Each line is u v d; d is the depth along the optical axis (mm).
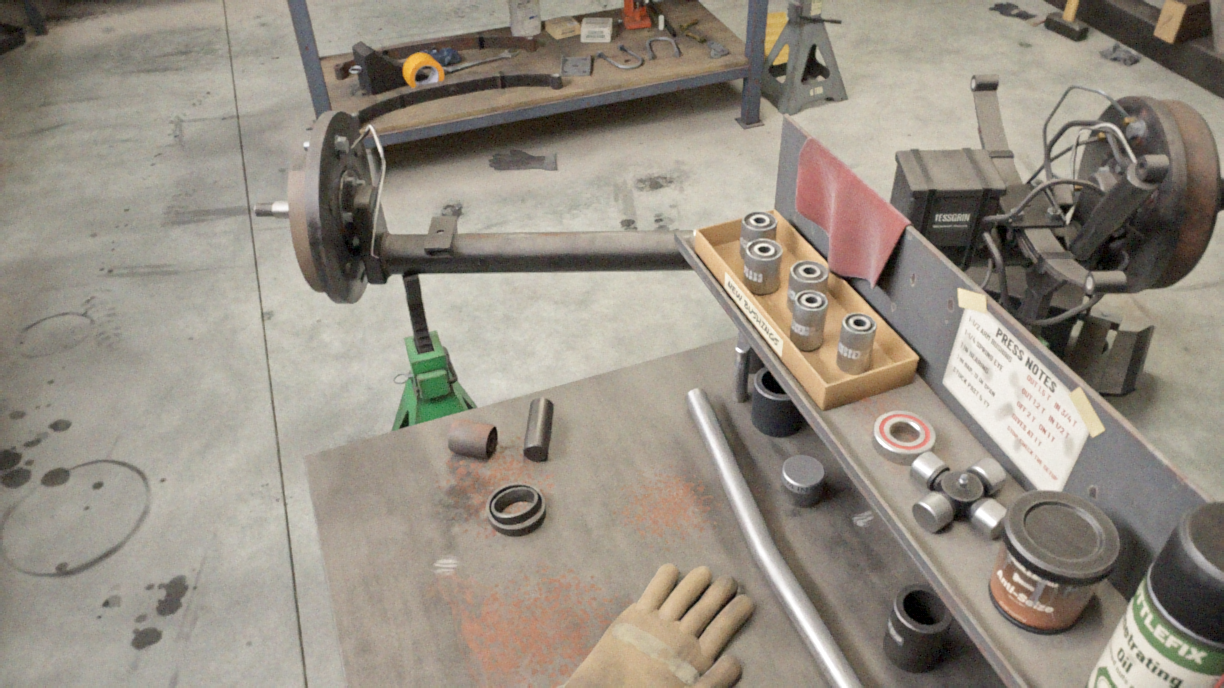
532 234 1788
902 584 943
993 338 797
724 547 981
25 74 3851
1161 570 559
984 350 812
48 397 2440
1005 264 1769
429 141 3366
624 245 1766
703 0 4235
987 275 1739
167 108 3603
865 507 1015
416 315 1887
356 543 998
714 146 3286
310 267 1653
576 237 1777
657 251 1764
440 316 2639
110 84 3766
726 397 1144
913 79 3614
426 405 1998
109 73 3840
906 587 864
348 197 1711
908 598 867
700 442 1091
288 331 2609
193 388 2450
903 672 873
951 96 3505
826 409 883
